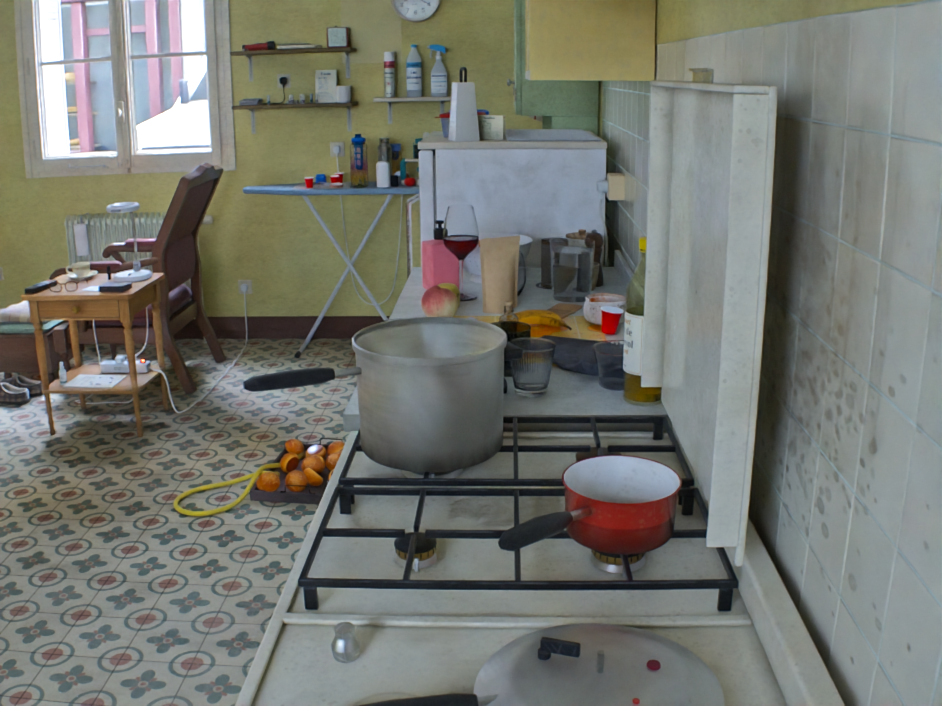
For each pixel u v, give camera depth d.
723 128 1.087
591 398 1.679
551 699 0.856
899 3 0.738
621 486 1.227
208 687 2.272
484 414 1.356
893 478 0.776
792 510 1.069
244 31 4.881
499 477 1.429
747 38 1.253
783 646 0.908
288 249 5.208
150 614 2.588
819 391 0.978
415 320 1.503
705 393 1.204
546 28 2.040
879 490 0.807
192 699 2.222
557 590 1.114
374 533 1.178
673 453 1.512
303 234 5.183
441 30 4.863
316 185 4.858
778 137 1.120
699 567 1.160
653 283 1.505
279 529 3.107
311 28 4.872
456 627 1.037
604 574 1.148
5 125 5.036
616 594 1.103
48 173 5.101
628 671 0.891
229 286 5.274
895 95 0.760
